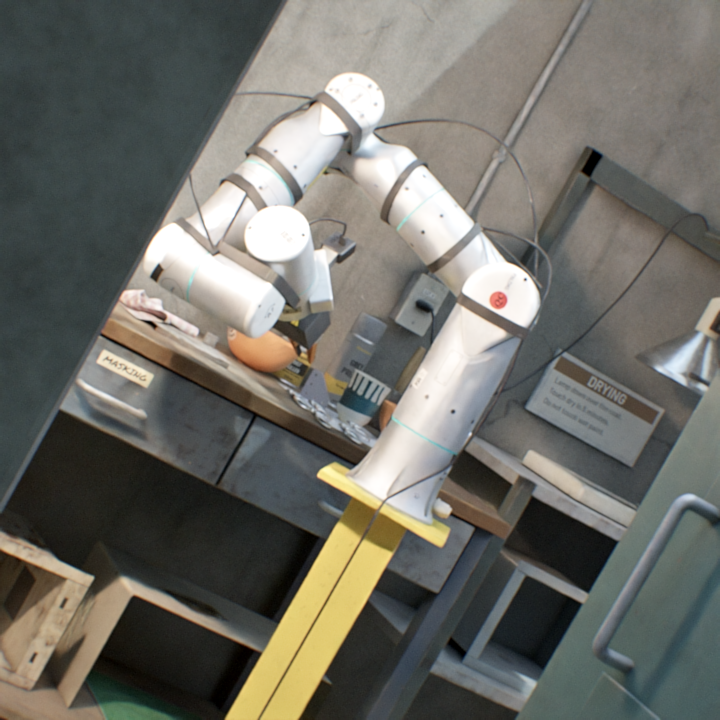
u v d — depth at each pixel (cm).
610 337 426.7
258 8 51.4
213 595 387.5
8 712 333.4
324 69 386.6
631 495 439.4
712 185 426.2
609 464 435.1
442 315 410.3
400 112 394.9
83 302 51.7
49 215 50.8
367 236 399.3
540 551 434.4
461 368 303.3
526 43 401.1
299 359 384.5
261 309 288.4
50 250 51.0
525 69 402.5
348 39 386.8
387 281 403.6
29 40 49.4
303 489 341.0
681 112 418.6
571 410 426.4
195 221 295.5
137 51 50.5
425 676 377.4
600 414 429.4
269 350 369.3
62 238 51.1
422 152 398.9
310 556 406.9
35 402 52.0
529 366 421.1
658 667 194.0
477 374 303.6
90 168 50.9
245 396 331.4
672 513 195.0
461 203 405.1
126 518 396.0
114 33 50.2
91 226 51.3
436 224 311.7
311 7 382.2
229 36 51.3
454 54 395.9
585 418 428.2
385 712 360.9
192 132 51.6
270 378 377.4
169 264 292.4
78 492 390.8
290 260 289.6
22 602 356.7
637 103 414.2
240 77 51.8
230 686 409.6
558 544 435.7
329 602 306.5
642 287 426.4
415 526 299.1
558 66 405.1
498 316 301.1
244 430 334.0
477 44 397.2
